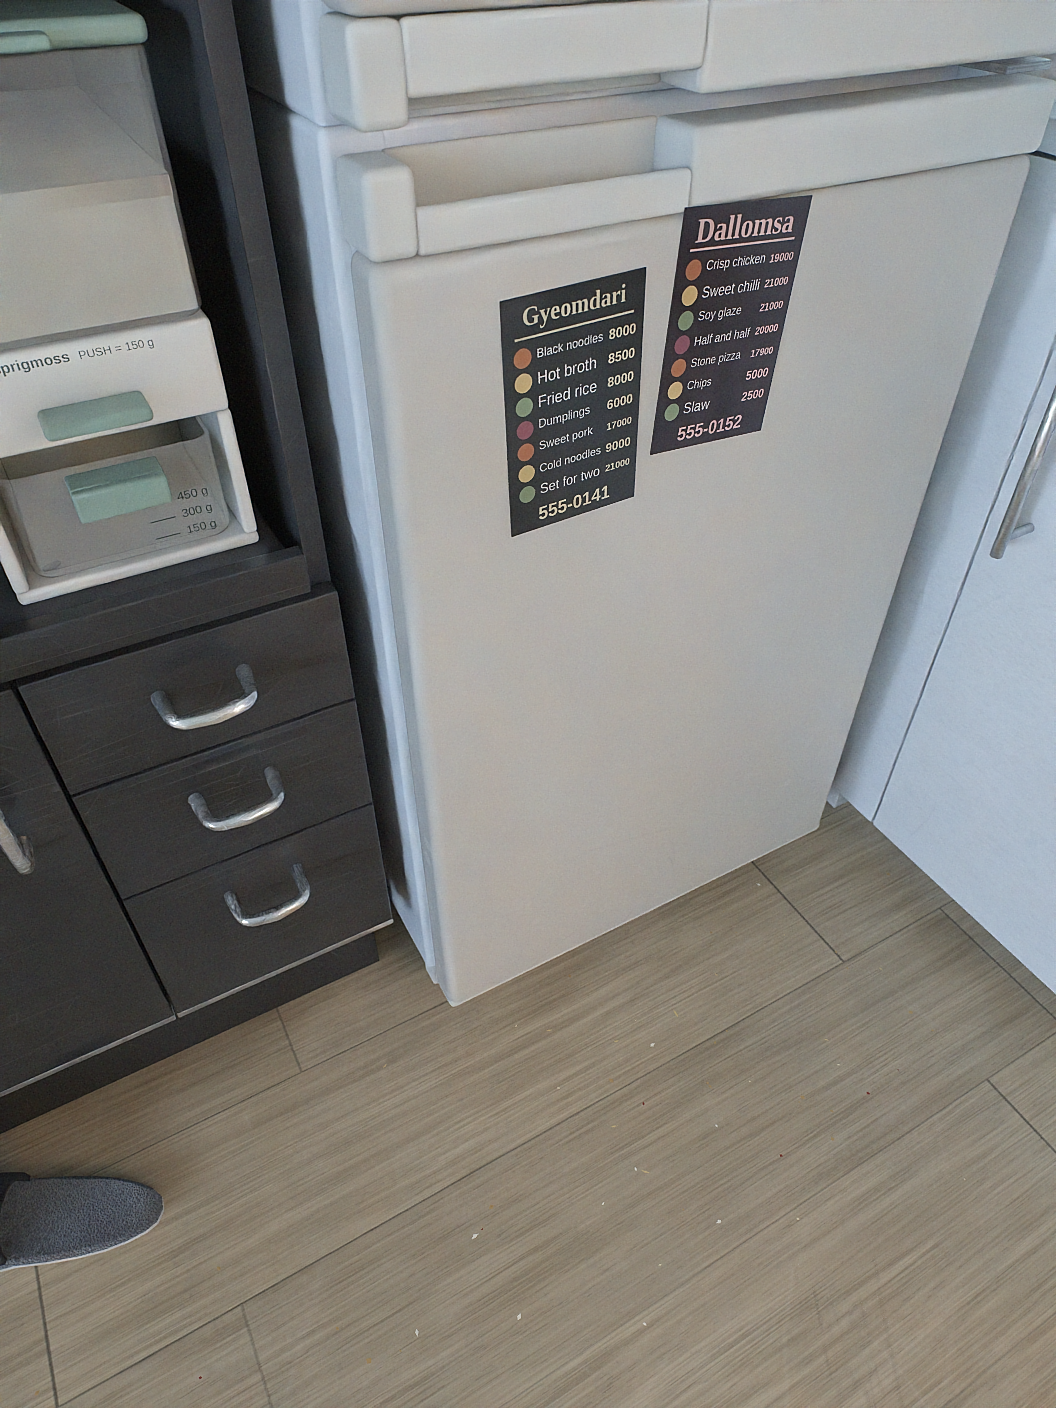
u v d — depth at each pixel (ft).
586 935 3.560
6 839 2.143
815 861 4.177
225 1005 3.477
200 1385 2.752
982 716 3.359
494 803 2.783
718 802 3.448
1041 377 2.757
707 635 2.806
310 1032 3.570
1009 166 2.283
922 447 2.774
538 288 1.853
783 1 1.750
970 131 2.152
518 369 1.935
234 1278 2.958
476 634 2.333
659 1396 2.735
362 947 3.685
